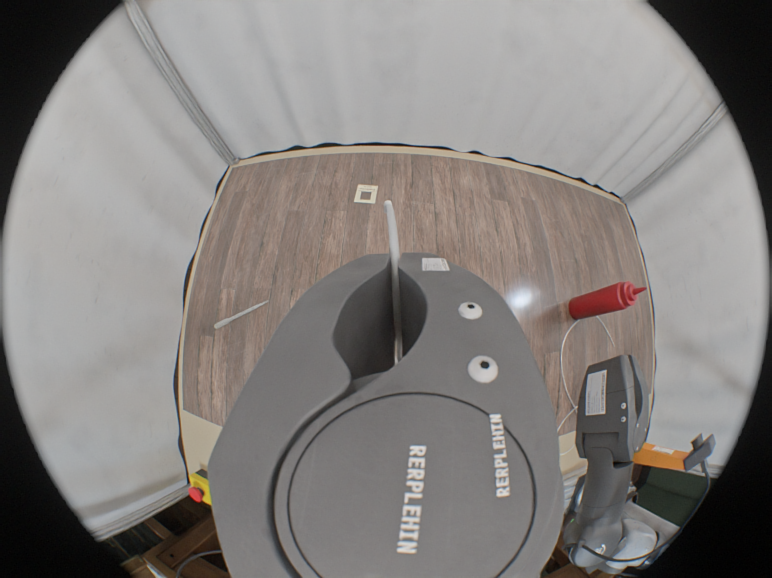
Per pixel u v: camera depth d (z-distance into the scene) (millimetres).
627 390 122
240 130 446
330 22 210
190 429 341
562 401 357
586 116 306
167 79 190
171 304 383
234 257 454
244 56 242
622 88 170
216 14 115
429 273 76
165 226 347
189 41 144
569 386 365
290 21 195
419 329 76
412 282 74
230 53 220
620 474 84
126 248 250
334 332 52
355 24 221
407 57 291
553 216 477
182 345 398
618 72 142
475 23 192
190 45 155
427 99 392
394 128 488
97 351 164
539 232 463
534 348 393
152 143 244
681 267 272
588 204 494
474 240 456
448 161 517
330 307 60
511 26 174
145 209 278
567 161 473
